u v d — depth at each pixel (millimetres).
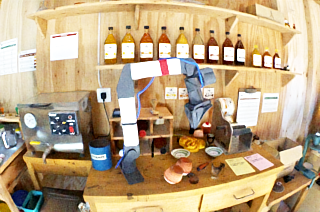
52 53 1036
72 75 1095
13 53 1056
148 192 651
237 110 1313
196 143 991
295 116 1604
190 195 667
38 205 697
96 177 728
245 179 701
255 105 1331
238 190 727
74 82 1107
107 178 729
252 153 909
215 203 722
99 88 1127
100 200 613
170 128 931
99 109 1173
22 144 934
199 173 773
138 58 1139
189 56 1184
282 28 1092
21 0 959
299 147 975
